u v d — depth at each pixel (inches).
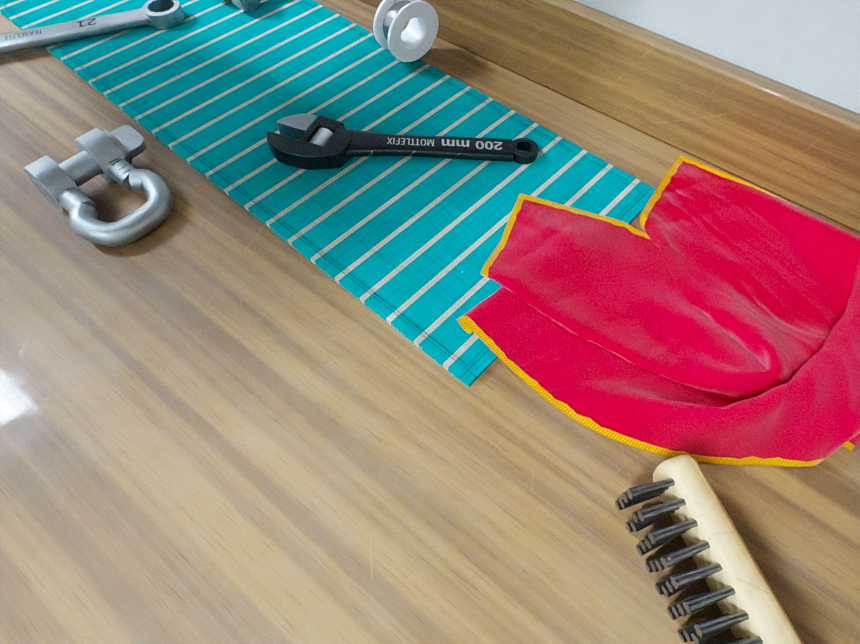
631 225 15.33
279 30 19.95
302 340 13.13
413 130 17.10
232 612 10.02
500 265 13.67
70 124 17.19
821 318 13.64
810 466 11.70
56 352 12.84
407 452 11.70
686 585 9.66
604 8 16.38
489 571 10.47
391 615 10.04
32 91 18.04
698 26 15.09
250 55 19.08
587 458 11.70
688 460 10.37
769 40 14.25
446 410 12.23
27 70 18.65
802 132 14.47
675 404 11.52
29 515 10.87
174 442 11.72
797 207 15.63
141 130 17.10
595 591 10.32
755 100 14.67
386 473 11.45
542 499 11.22
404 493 11.23
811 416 11.30
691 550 9.64
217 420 12.01
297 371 12.69
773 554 10.73
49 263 14.24
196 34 19.71
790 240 15.06
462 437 11.90
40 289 13.79
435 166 16.24
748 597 9.16
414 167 16.20
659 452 11.72
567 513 11.08
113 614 9.97
